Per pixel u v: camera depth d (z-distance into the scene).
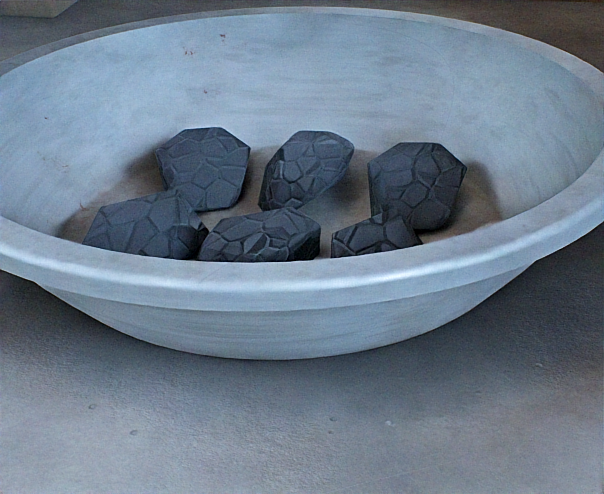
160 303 0.358
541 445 0.391
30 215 0.517
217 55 0.604
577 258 0.505
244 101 0.614
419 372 0.431
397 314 0.397
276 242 0.466
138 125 0.593
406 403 0.414
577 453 0.387
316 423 0.405
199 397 0.421
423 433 0.399
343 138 0.556
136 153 0.591
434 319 0.423
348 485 0.376
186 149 0.557
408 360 0.438
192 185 0.543
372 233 0.469
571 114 0.505
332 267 0.356
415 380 0.427
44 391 0.427
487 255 0.363
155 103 0.598
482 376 0.428
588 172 0.412
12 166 0.524
